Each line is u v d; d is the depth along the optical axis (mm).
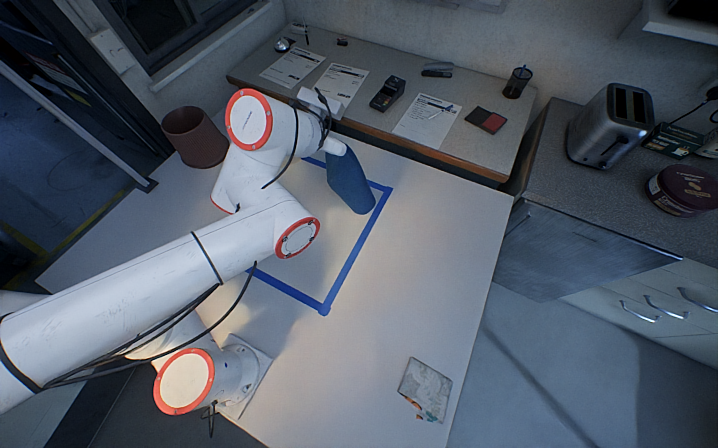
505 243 1281
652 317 1269
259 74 1276
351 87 1221
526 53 1122
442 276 832
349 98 1185
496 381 1455
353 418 664
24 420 1042
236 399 642
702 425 1353
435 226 915
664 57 942
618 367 1479
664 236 871
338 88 1219
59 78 1766
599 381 1449
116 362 1373
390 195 978
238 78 1265
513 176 1235
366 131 1123
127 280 258
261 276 839
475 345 1541
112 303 247
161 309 274
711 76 925
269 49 1376
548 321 1597
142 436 1361
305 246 406
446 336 750
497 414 1385
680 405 1393
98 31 840
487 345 1540
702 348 1279
